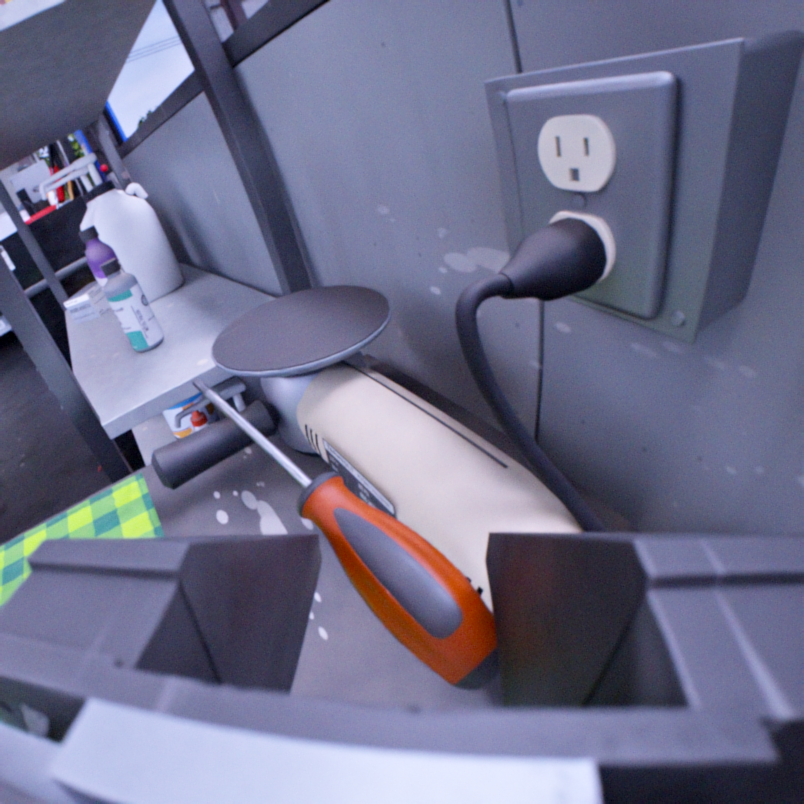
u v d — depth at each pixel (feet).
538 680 0.194
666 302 0.369
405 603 0.347
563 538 0.173
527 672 0.216
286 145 1.311
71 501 7.415
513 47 0.455
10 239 4.877
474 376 0.489
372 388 0.929
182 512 1.353
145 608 0.173
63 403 1.775
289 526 1.134
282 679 0.319
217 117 1.331
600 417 0.729
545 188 0.435
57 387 1.733
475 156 0.685
